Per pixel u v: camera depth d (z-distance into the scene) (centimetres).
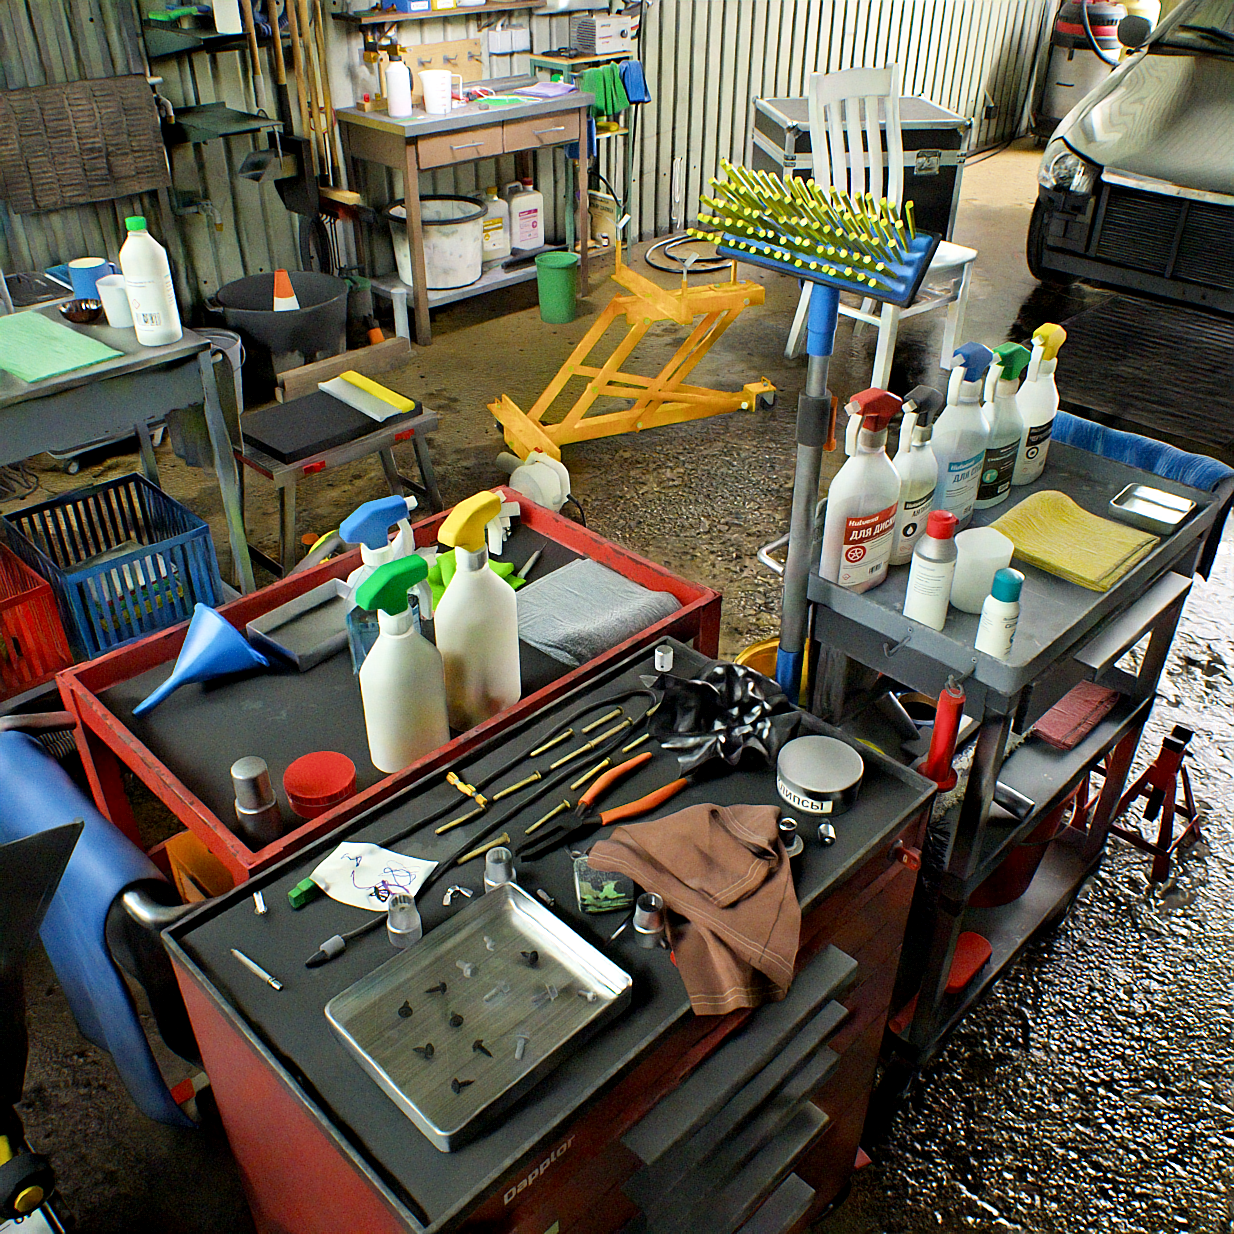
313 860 115.2
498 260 505.1
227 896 109.5
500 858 111.1
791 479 372.0
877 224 113.4
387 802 120.5
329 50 432.0
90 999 134.7
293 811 124.4
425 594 123.2
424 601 124.2
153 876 112.8
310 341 421.4
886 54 677.9
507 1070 95.1
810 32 621.2
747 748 128.5
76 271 244.2
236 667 140.9
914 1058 176.4
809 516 141.2
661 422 395.9
